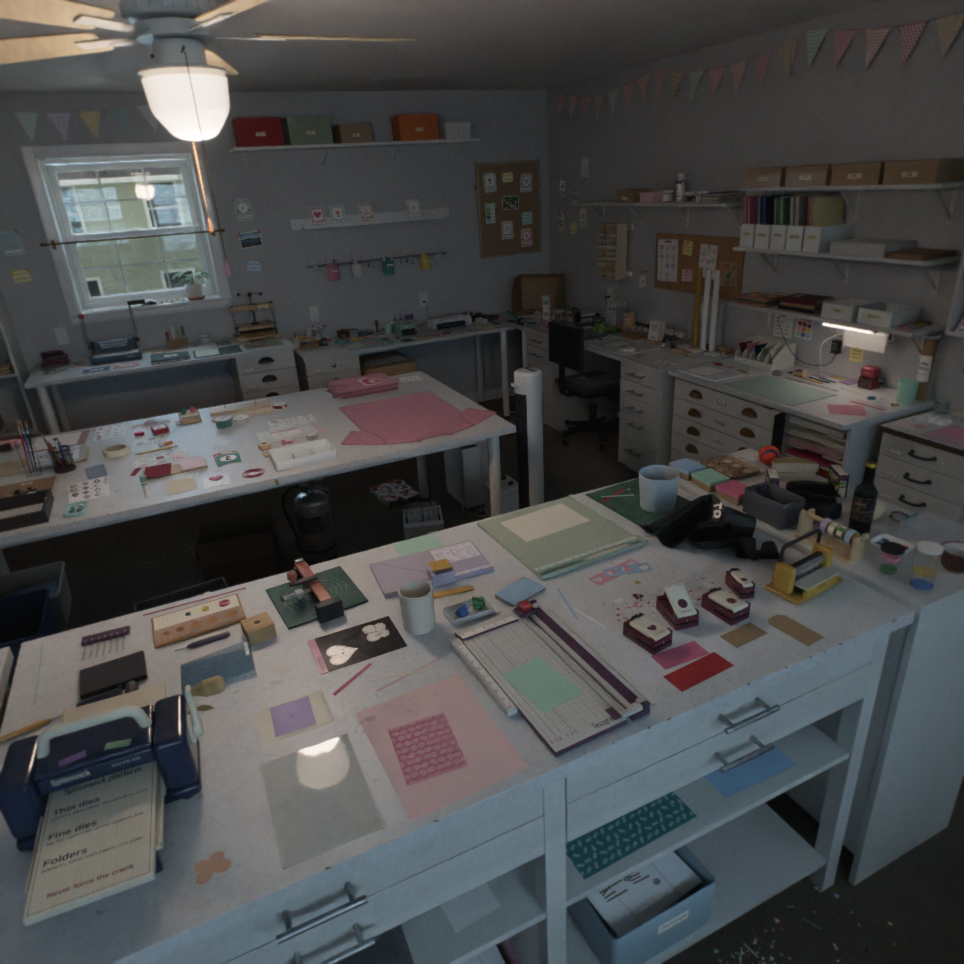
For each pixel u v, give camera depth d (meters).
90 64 3.344
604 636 1.475
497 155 5.451
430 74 4.317
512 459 4.847
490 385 6.144
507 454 4.940
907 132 3.054
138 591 3.502
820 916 1.806
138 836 0.991
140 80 3.879
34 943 0.932
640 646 1.435
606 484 4.370
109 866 0.949
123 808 1.038
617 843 1.477
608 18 3.045
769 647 1.410
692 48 3.962
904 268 3.201
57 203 4.525
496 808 1.125
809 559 1.582
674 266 4.566
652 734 1.238
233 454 2.943
